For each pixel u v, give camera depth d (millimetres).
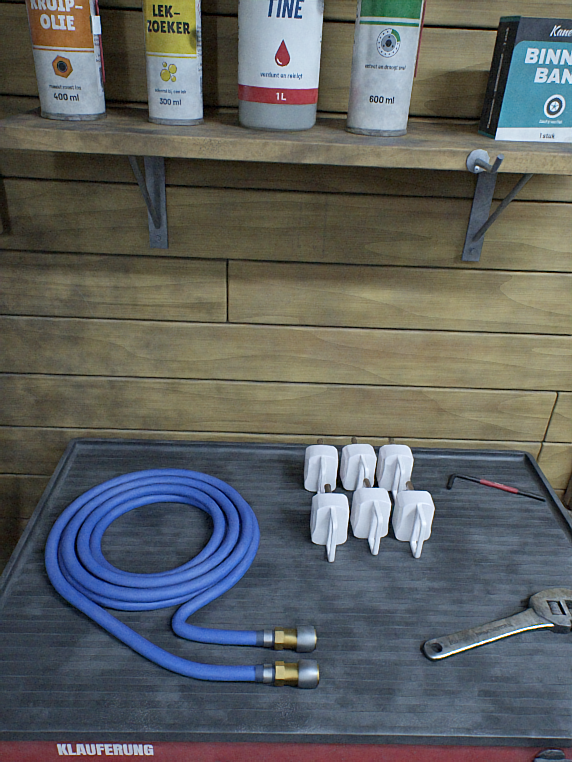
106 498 798
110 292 853
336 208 801
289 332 888
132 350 899
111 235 814
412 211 804
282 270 842
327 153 574
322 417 960
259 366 915
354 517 775
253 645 642
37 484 1017
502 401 951
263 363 913
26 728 547
